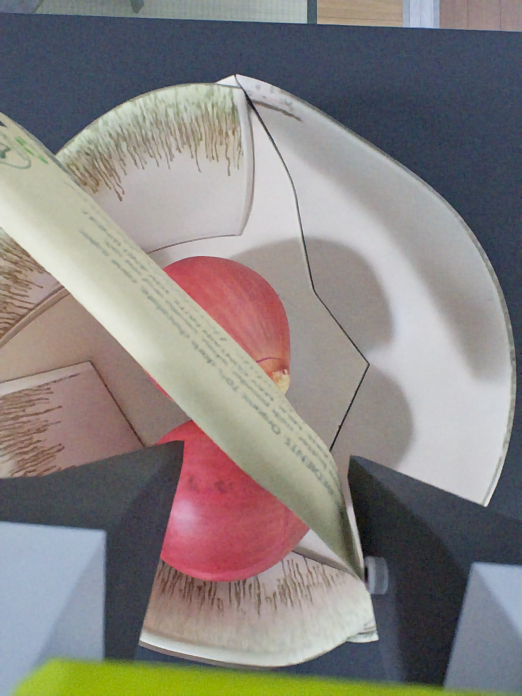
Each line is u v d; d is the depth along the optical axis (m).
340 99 0.265
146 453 0.095
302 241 0.243
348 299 0.247
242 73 0.262
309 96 0.264
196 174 0.219
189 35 0.261
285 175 0.223
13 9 0.815
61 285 0.214
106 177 0.204
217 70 0.261
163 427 0.247
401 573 0.073
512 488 0.263
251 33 0.263
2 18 0.255
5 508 0.058
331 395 0.252
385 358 0.243
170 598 0.199
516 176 0.270
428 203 0.201
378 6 1.211
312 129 0.202
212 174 0.220
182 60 0.260
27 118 0.254
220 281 0.184
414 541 0.069
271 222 0.240
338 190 0.220
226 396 0.091
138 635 0.076
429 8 1.219
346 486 0.236
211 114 0.200
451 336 0.219
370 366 0.246
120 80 0.258
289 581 0.211
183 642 0.185
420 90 0.268
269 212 0.237
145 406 0.246
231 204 0.230
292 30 0.265
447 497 0.081
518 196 0.269
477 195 0.268
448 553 0.058
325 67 0.265
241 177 0.222
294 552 0.222
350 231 0.231
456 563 0.055
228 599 0.205
